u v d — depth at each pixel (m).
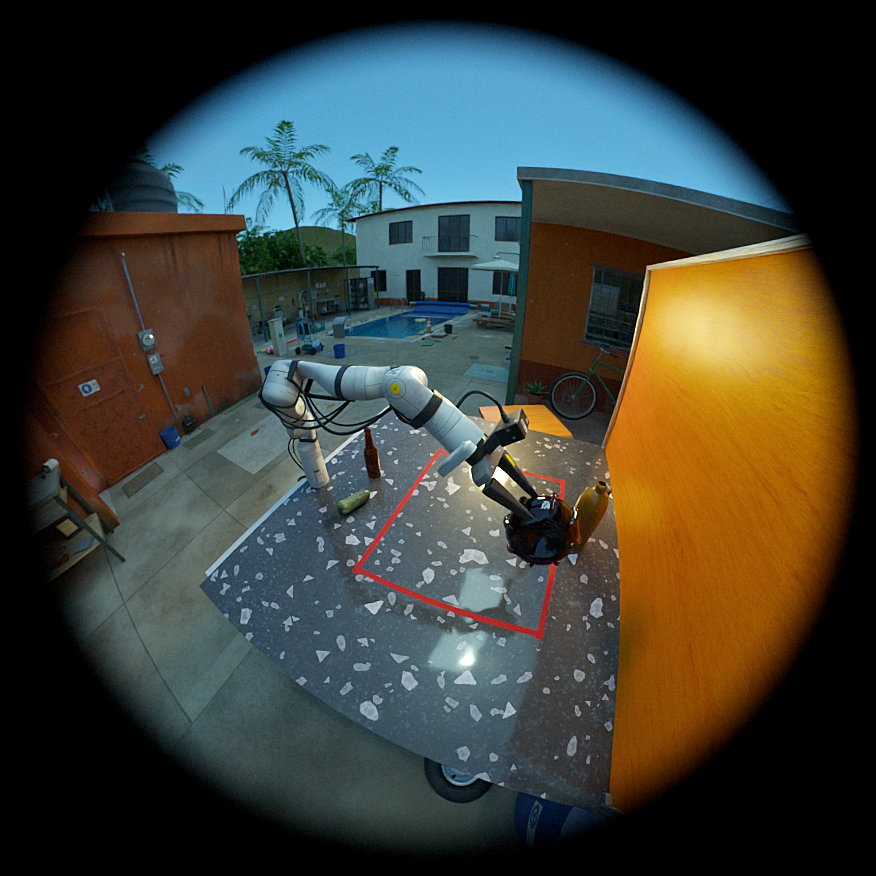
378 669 0.516
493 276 12.208
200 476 2.251
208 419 3.324
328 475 1.144
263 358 6.129
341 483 1.105
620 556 0.763
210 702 0.732
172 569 1.325
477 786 0.550
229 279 2.955
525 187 1.490
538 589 0.713
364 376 0.490
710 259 0.380
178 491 2.022
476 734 0.381
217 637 1.037
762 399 0.269
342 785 0.573
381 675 0.503
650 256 2.198
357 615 0.642
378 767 0.656
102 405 1.703
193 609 1.134
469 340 6.854
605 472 1.166
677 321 0.609
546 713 0.407
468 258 12.045
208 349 3.037
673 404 0.625
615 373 3.184
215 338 3.096
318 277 11.751
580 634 0.573
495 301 12.826
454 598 0.703
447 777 0.591
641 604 0.513
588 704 0.406
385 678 0.497
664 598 0.428
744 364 0.317
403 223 12.083
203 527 1.719
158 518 1.689
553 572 0.758
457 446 0.483
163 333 2.290
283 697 0.862
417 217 11.557
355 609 0.657
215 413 3.431
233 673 0.894
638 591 0.556
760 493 0.249
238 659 0.968
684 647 0.296
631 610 0.548
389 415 1.603
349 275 13.797
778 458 0.225
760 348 0.272
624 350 2.974
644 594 0.520
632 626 0.505
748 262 0.276
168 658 0.835
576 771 0.285
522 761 0.320
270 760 0.599
